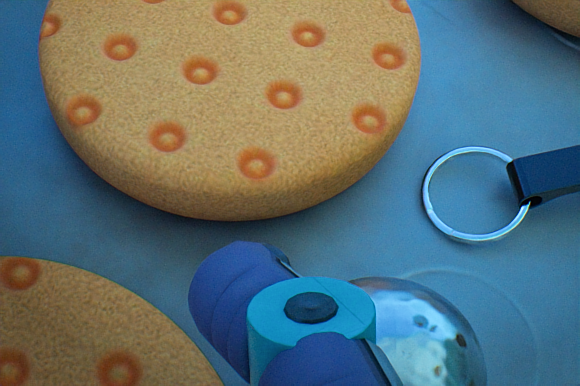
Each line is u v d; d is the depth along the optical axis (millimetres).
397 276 207
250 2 234
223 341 106
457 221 220
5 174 216
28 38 250
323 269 207
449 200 225
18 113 230
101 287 170
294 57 221
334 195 211
